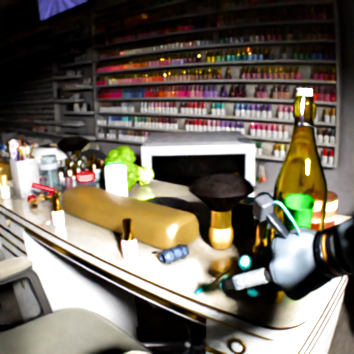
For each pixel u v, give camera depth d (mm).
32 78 3720
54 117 3409
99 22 2728
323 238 342
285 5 1772
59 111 3434
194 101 2371
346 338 1311
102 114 3012
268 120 1982
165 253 620
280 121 1936
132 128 2704
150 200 988
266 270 380
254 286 436
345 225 313
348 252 308
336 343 1292
